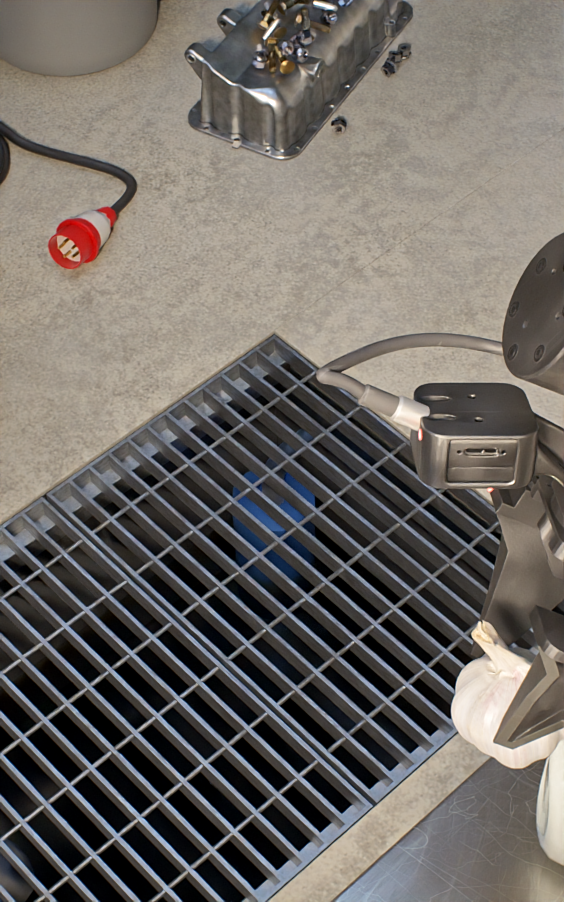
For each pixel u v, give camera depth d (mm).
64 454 2150
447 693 1948
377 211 2414
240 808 1876
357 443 2193
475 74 2595
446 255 2359
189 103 2561
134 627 2010
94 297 2317
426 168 2467
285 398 2208
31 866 2005
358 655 1998
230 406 2256
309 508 2102
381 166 2471
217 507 2440
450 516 2116
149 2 2596
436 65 2609
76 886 1808
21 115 2548
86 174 2467
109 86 2587
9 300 2315
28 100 2569
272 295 2316
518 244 2370
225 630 2004
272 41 2455
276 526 2321
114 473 2173
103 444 2160
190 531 2084
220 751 1898
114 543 2293
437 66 2607
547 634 664
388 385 2215
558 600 774
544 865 853
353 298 2310
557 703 712
